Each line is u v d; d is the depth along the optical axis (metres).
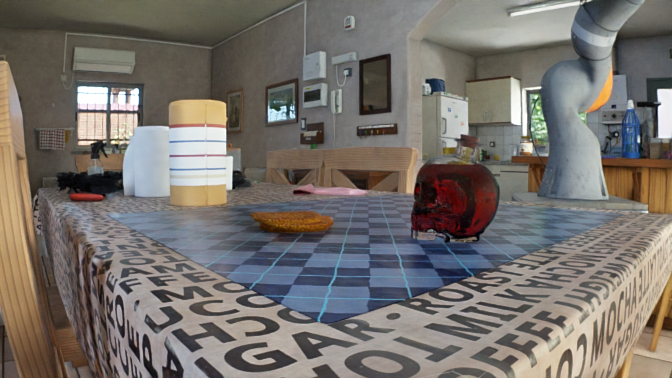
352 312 0.272
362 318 0.263
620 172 2.089
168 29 5.024
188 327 0.235
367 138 3.638
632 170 1.880
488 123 6.076
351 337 0.233
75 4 3.815
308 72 4.084
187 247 0.473
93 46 4.864
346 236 0.556
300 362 0.198
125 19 4.487
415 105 3.324
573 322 0.241
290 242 0.513
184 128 0.916
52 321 0.634
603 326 0.283
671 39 4.160
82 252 0.471
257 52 4.959
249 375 0.182
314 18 4.097
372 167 1.599
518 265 0.389
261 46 4.884
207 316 0.256
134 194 1.230
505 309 0.266
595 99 1.176
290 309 0.279
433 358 0.200
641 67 4.529
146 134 1.149
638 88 4.596
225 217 0.738
